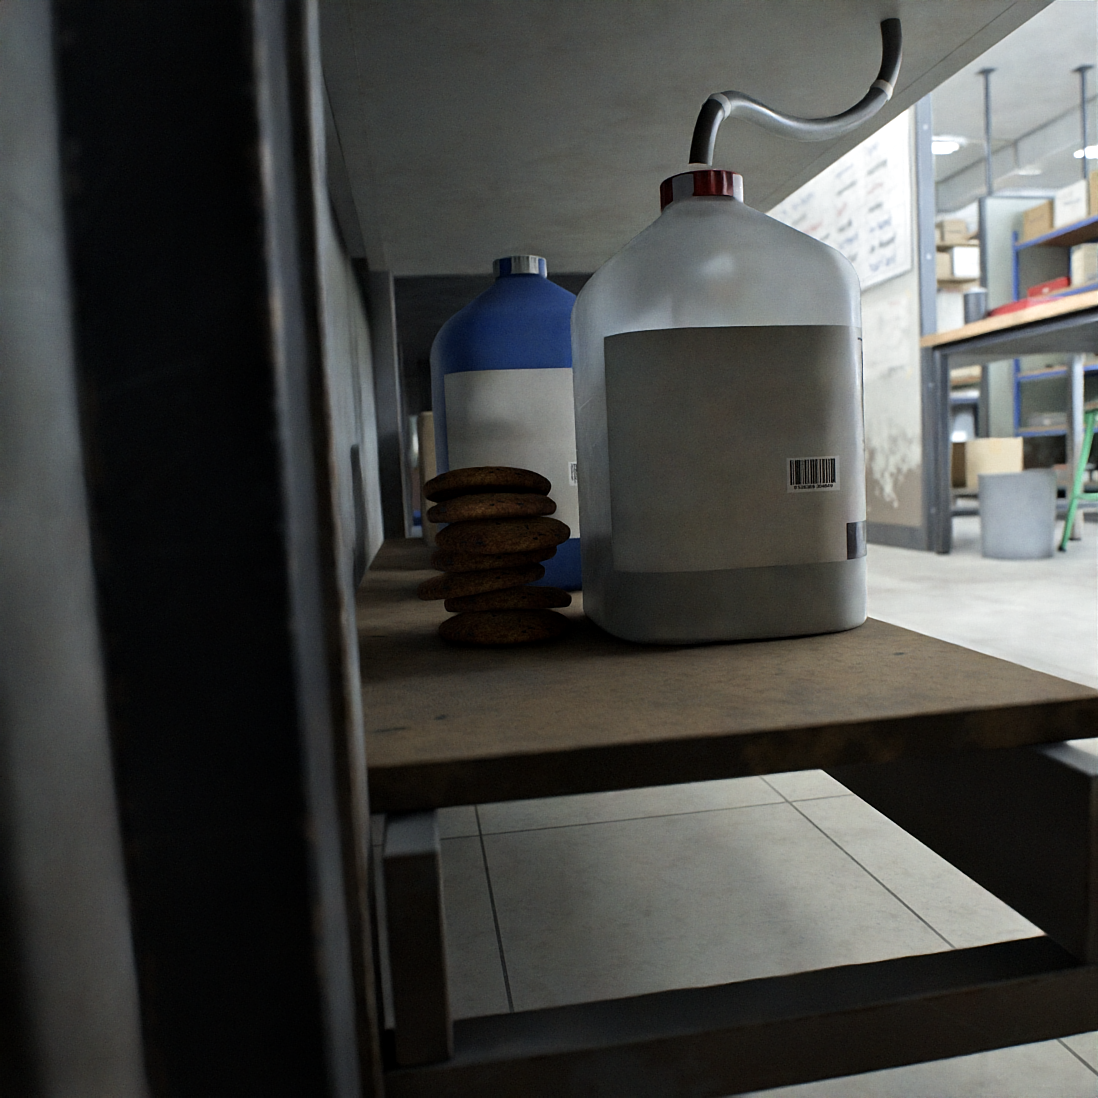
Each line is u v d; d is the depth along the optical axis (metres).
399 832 0.320
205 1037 0.186
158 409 0.174
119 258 0.171
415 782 0.336
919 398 3.185
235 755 0.182
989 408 5.780
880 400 3.457
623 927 0.706
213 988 0.185
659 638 0.520
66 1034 0.224
